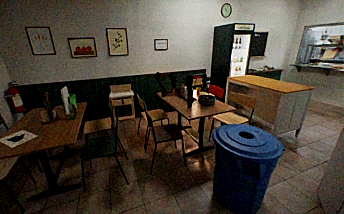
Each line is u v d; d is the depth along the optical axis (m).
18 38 2.478
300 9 4.384
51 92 2.855
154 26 3.151
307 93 2.394
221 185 1.538
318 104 4.079
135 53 3.180
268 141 1.383
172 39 3.363
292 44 4.686
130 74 3.273
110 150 1.777
